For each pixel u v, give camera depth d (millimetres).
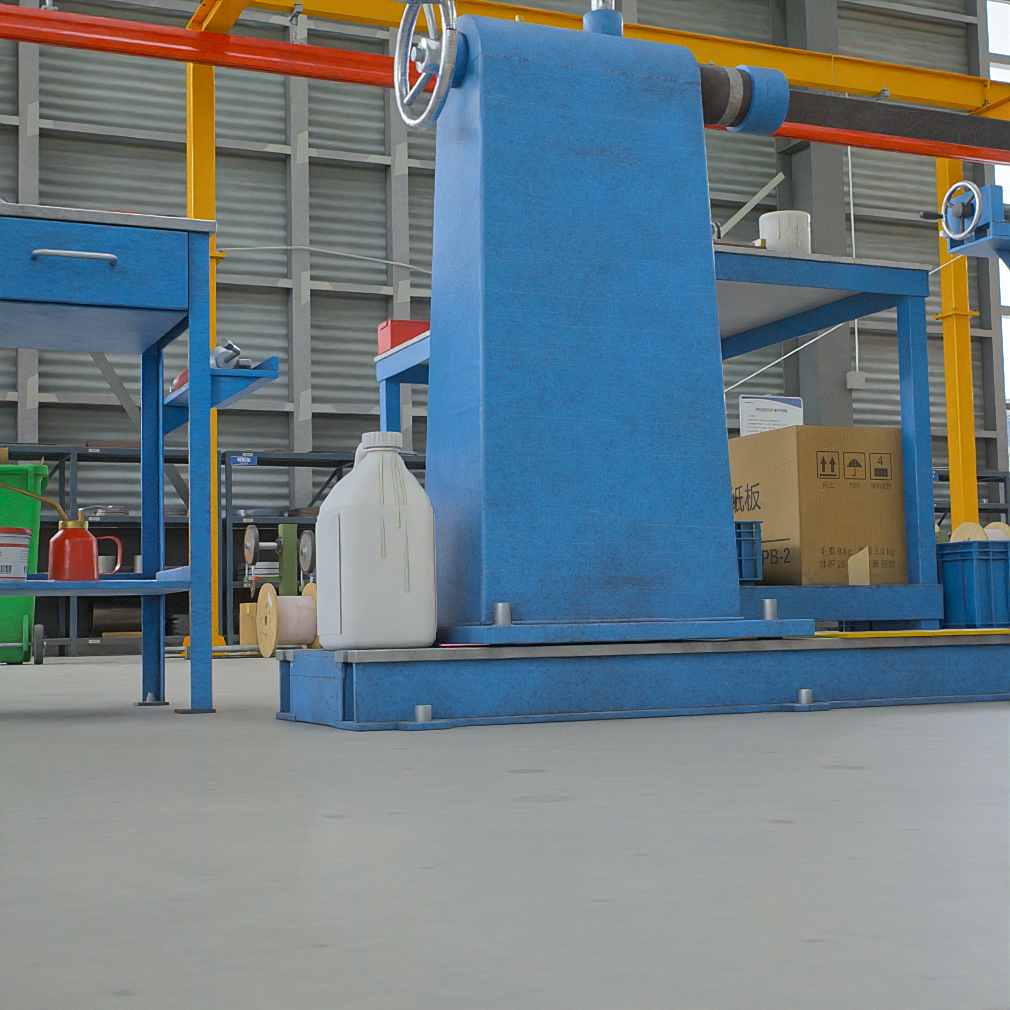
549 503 2178
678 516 2259
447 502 2253
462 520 2198
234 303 13273
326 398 13536
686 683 2171
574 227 2248
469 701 2039
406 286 13723
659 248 2301
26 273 2455
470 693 2040
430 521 2112
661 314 2289
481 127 2210
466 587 2172
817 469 2945
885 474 3012
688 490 2271
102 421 12767
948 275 12447
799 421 12029
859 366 15835
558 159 2251
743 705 2199
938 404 16220
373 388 13718
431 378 2337
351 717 2035
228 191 13351
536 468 2177
